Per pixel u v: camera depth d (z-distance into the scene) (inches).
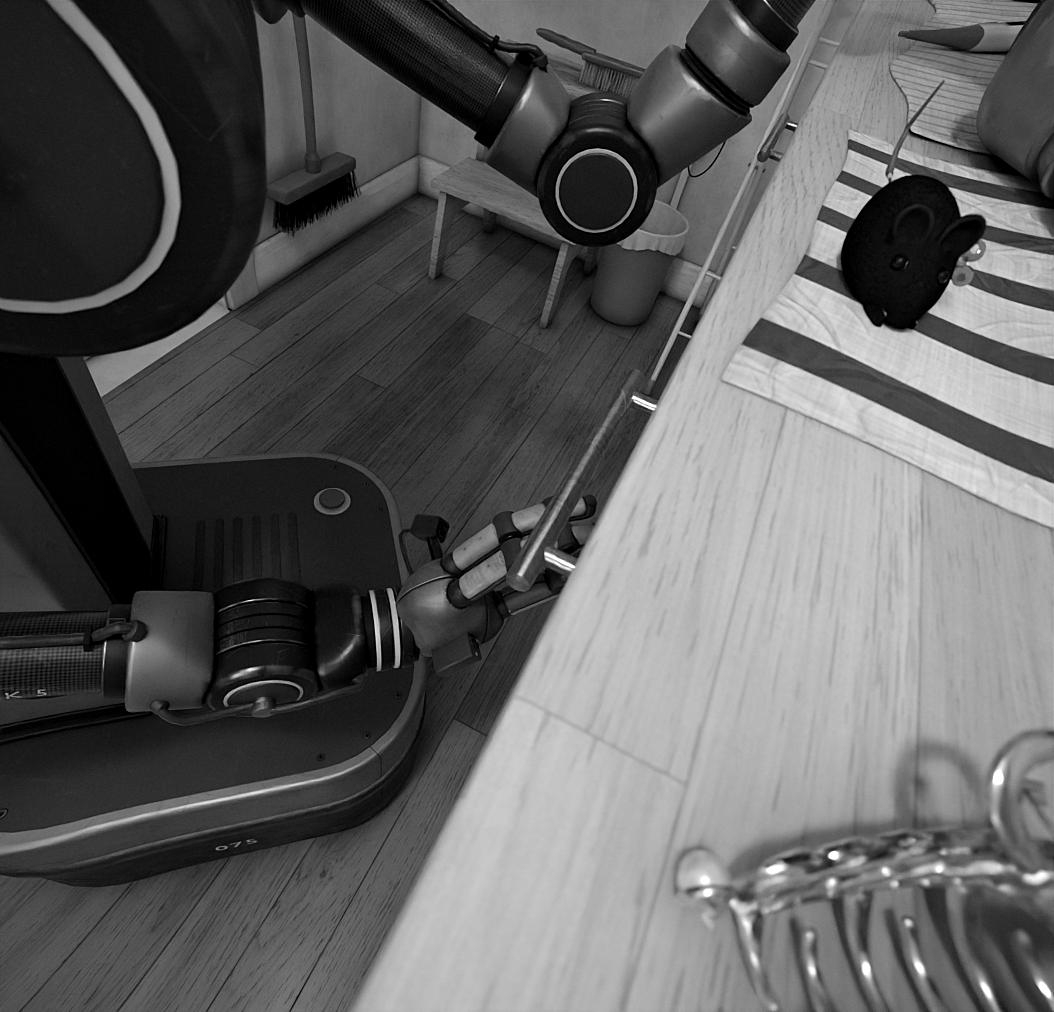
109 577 23.37
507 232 76.67
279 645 15.71
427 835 33.86
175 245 6.08
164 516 31.13
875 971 3.80
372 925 30.81
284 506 33.19
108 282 6.09
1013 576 6.23
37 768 23.67
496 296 67.58
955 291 10.11
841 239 10.55
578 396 59.68
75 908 29.41
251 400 51.32
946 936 4.01
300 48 49.35
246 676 15.10
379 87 63.63
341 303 61.64
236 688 15.36
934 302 8.88
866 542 6.12
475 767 4.22
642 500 5.91
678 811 4.18
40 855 22.88
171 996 28.14
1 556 16.92
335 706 27.20
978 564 6.24
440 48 18.42
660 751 4.41
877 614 5.58
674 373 7.44
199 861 29.45
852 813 4.38
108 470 24.45
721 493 6.17
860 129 15.26
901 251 8.51
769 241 10.05
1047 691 5.39
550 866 3.83
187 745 25.09
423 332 61.26
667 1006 3.48
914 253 8.44
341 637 16.54
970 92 18.67
